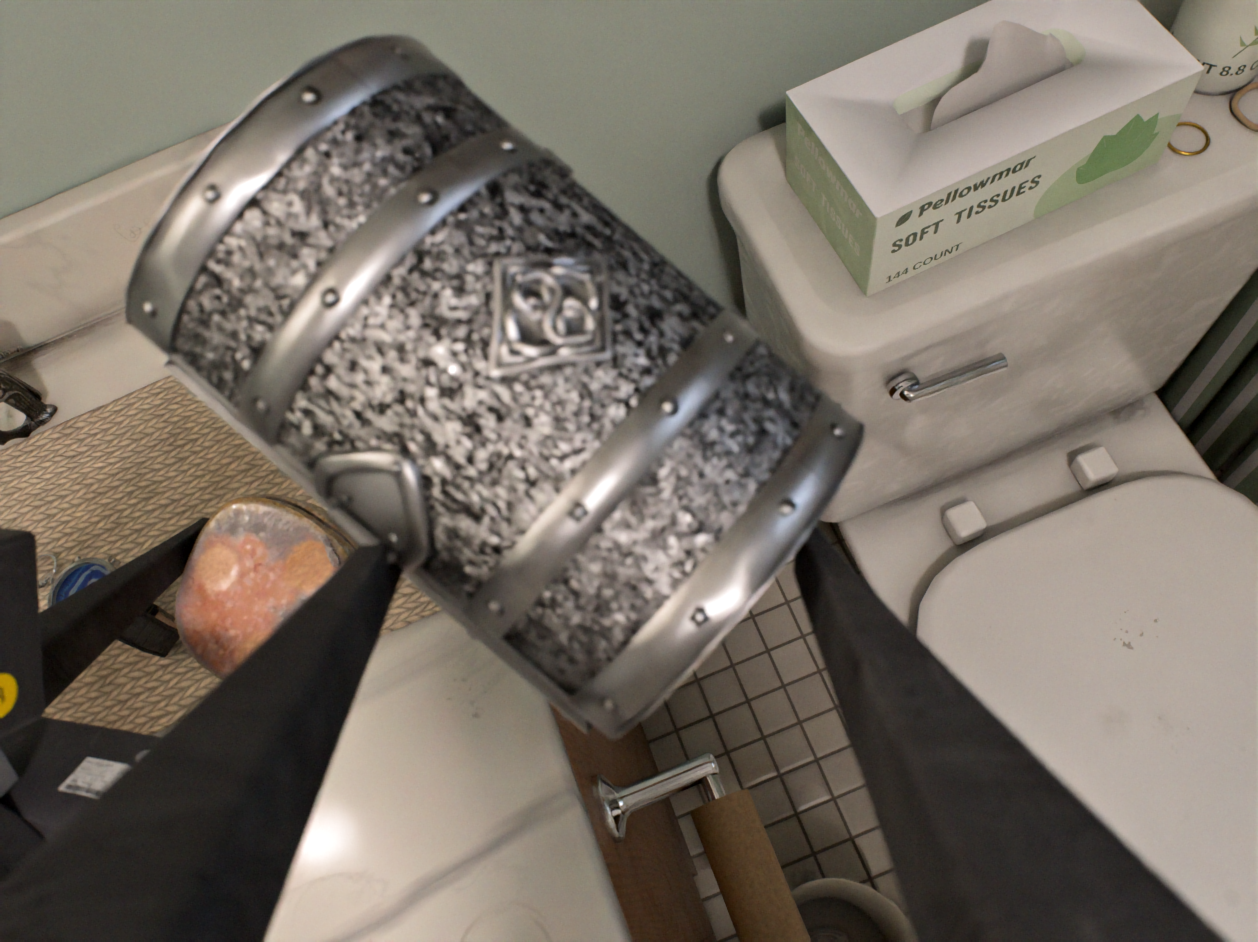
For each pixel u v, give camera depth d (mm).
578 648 174
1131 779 813
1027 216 647
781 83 719
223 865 104
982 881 103
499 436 167
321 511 406
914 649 148
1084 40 602
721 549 167
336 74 173
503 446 167
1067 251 644
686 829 1262
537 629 175
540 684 208
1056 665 858
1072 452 981
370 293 167
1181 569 873
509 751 495
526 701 504
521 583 171
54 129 543
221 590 386
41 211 571
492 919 465
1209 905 768
